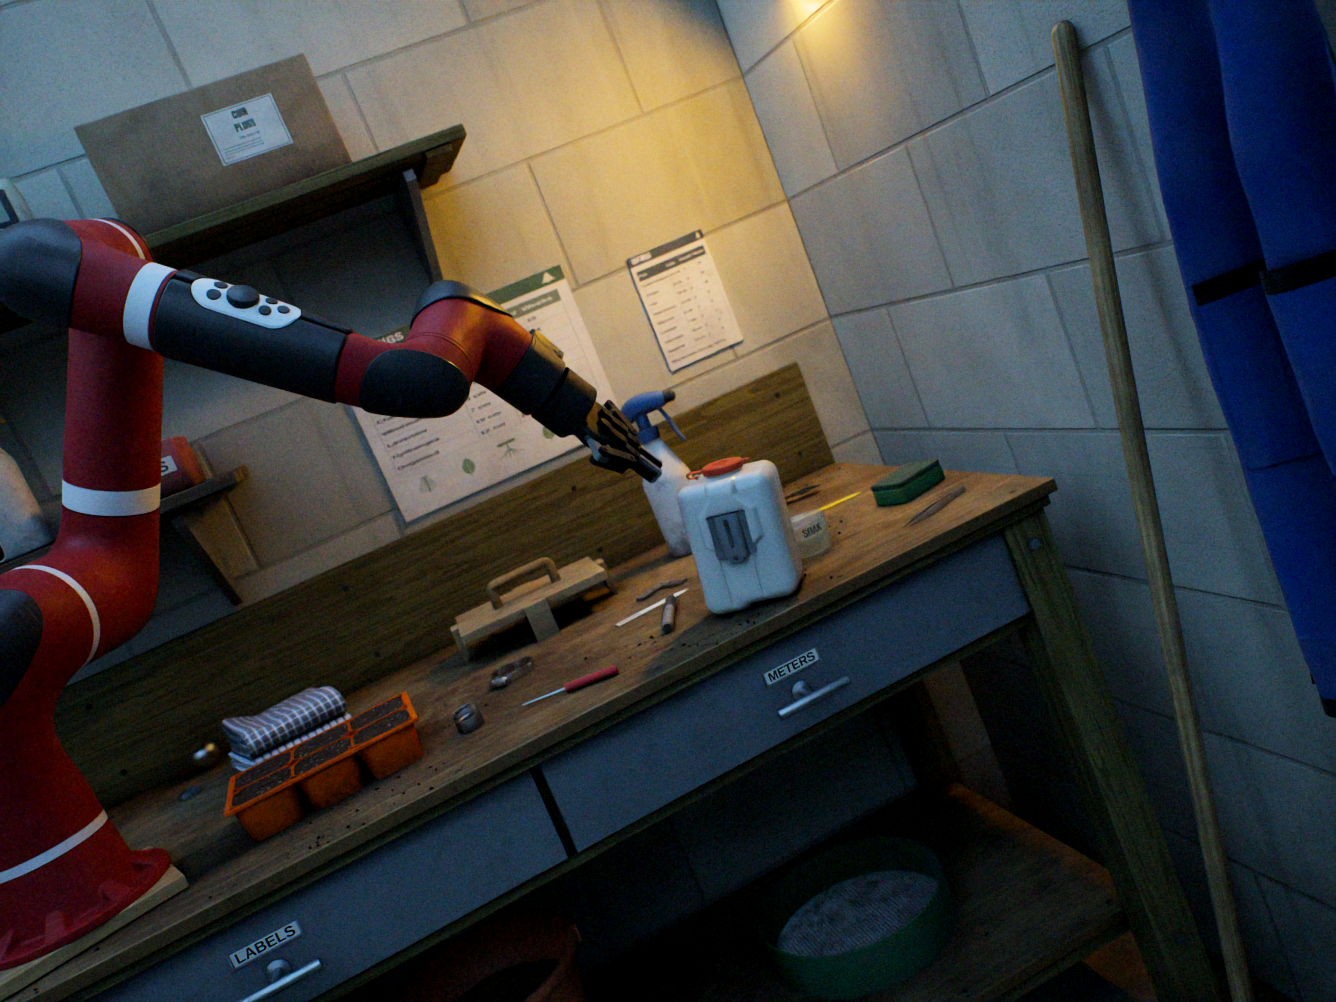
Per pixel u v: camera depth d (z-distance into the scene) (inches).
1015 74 56.63
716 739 57.52
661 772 56.83
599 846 56.67
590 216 80.70
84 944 51.25
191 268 73.98
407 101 76.86
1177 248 45.20
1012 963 66.65
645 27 80.86
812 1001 70.37
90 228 50.57
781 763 87.69
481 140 78.32
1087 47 51.66
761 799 87.44
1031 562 61.29
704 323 83.34
